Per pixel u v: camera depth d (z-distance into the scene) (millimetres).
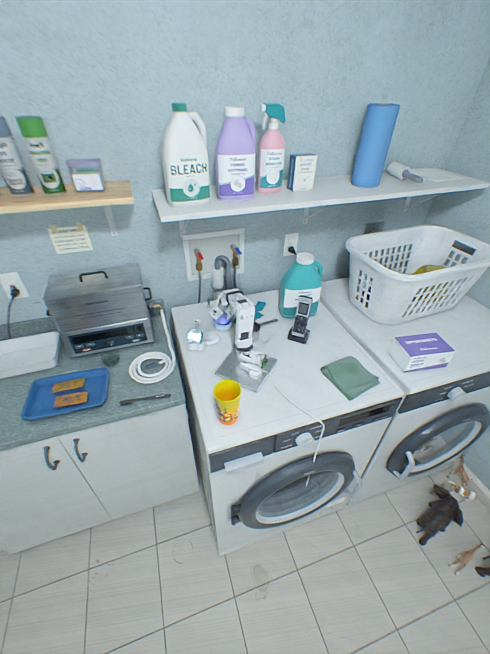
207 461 927
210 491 1098
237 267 1508
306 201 1095
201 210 1010
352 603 1374
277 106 1009
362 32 1097
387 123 1098
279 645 1271
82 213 1160
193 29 955
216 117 1110
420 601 1384
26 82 912
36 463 1105
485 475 1663
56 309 1104
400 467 1378
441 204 1603
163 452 1312
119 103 1004
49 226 1152
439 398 1154
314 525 1606
